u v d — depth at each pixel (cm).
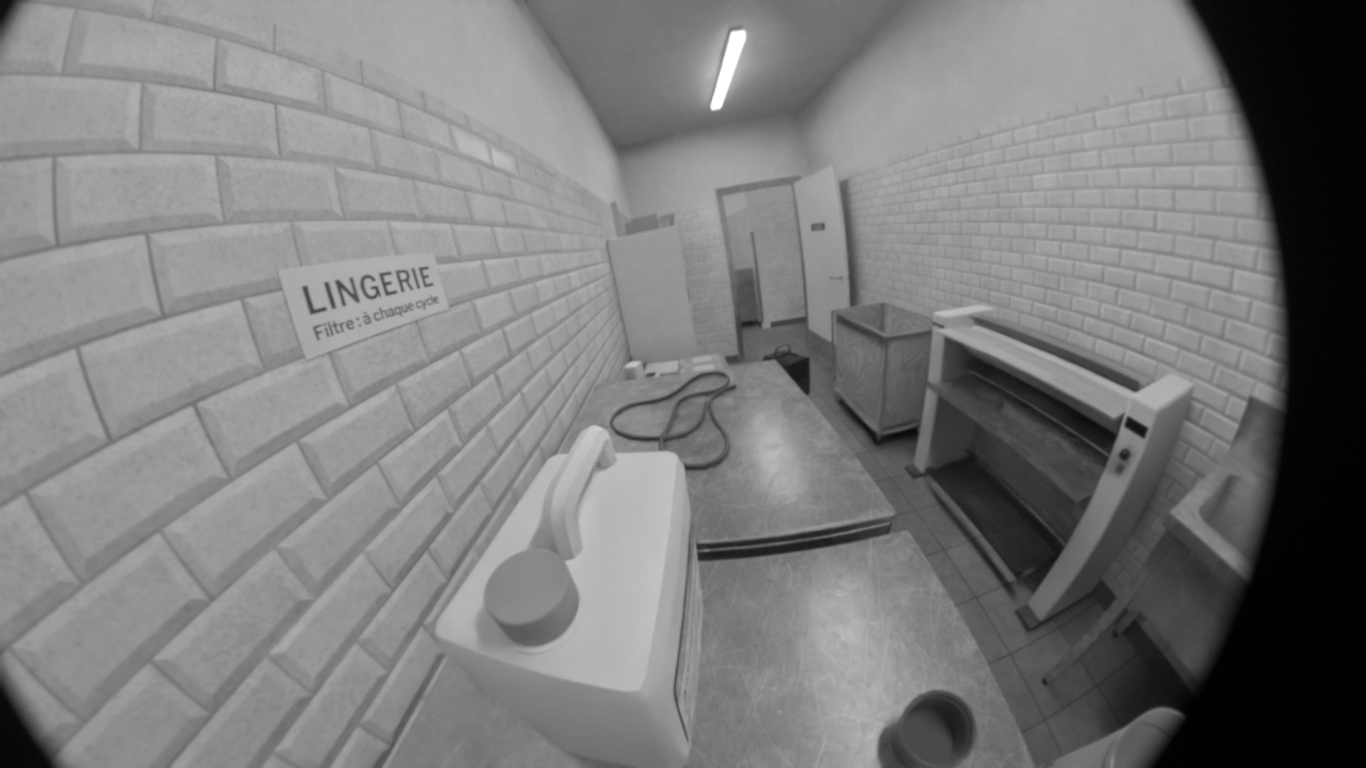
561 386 93.8
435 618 35.0
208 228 17.4
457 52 57.6
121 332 10.4
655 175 347.7
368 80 34.9
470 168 61.7
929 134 127.8
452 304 52.6
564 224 119.3
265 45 18.8
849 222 256.4
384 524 32.6
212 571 13.7
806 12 122.1
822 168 278.8
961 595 78.5
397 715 23.3
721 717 19.8
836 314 226.0
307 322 27.7
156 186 12.1
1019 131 68.3
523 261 81.5
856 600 26.1
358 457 31.5
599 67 175.3
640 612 12.8
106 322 9.2
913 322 184.6
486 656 11.7
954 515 114.4
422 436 41.8
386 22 36.3
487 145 69.3
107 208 8.4
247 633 14.2
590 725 11.8
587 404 96.1
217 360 18.4
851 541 37.0
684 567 19.0
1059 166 54.6
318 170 29.0
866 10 109.8
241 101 18.2
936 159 129.8
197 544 13.3
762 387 80.7
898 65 127.1
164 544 10.8
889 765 10.1
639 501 20.1
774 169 318.6
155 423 12.5
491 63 73.6
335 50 28.3
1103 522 32.0
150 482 11.2
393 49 38.9
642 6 120.7
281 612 17.9
